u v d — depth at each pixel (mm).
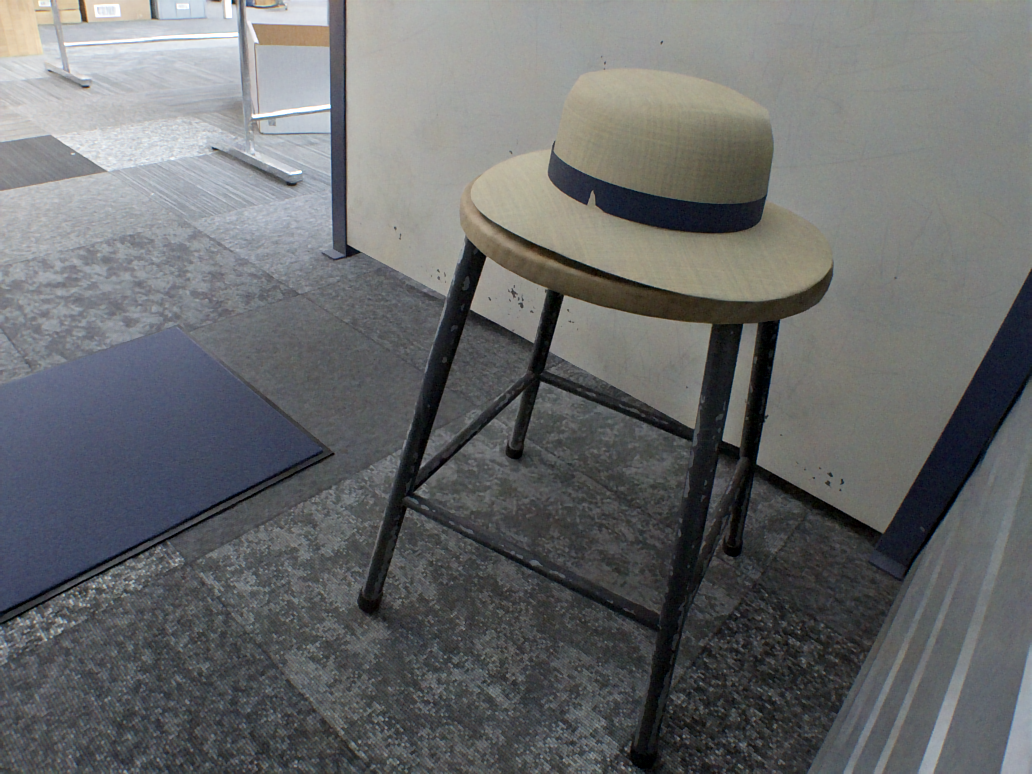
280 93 2240
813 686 736
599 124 479
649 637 773
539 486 968
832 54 737
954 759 241
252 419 1005
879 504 901
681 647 765
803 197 823
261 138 2254
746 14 782
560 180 524
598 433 1086
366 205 1410
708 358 484
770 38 775
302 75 2234
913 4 666
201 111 2496
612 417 1126
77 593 725
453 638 744
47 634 677
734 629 793
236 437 967
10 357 1073
